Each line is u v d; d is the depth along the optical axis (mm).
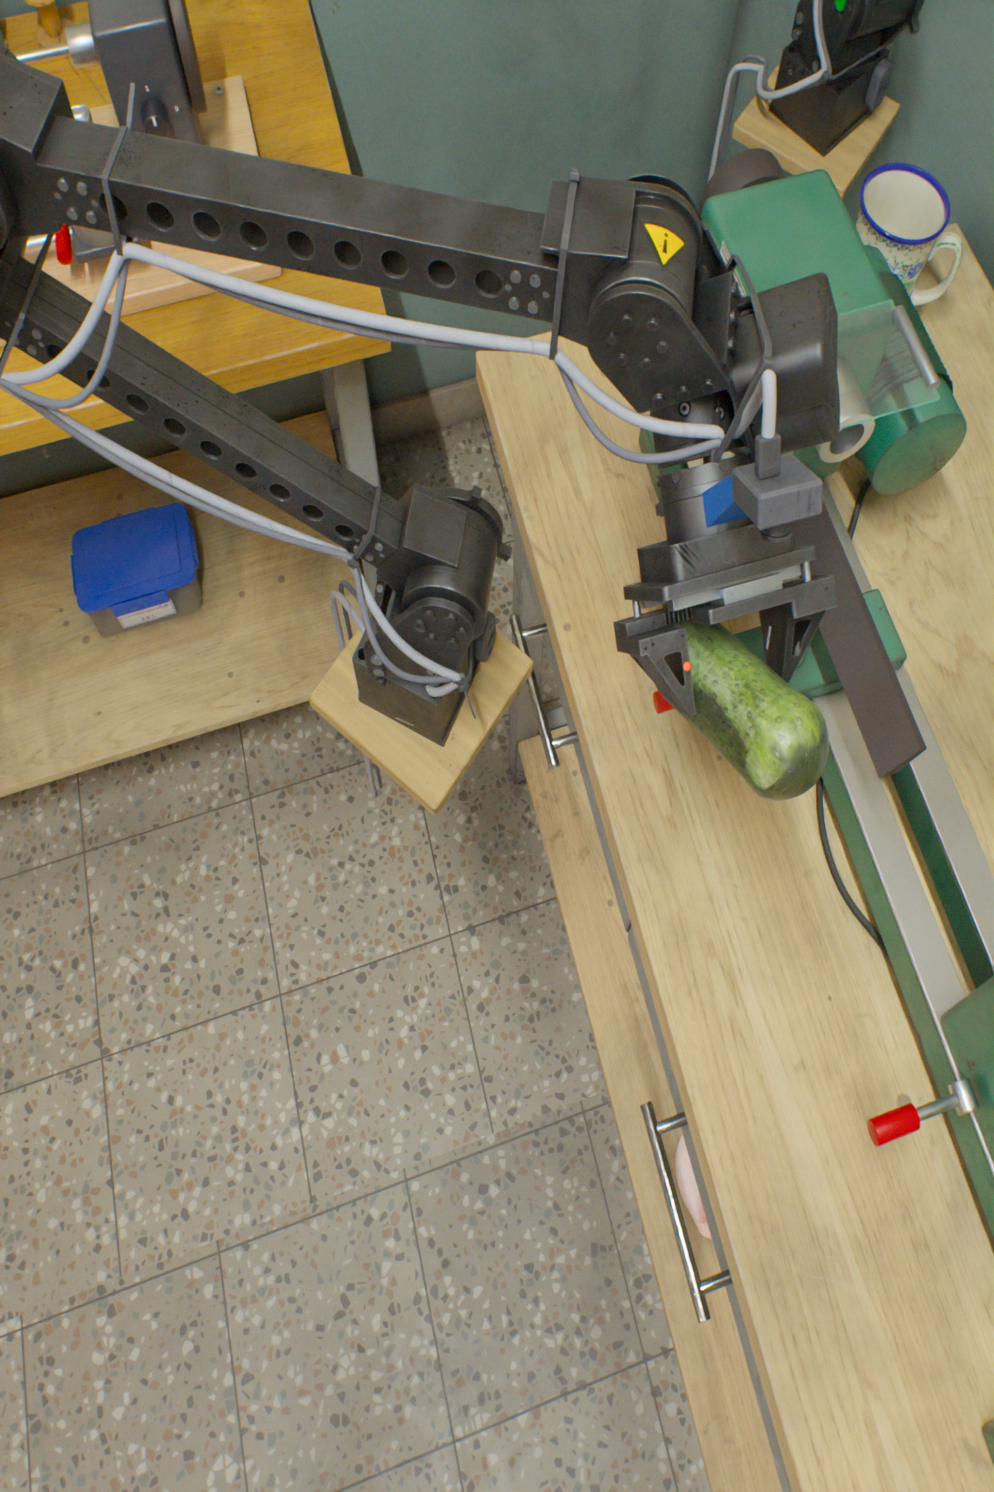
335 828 1820
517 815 1834
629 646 645
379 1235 1578
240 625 1785
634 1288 1556
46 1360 1511
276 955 1736
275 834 1815
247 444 716
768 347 552
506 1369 1514
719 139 1341
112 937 1744
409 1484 1460
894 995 865
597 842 1647
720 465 609
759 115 1236
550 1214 1593
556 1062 1677
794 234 847
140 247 580
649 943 878
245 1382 1504
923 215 1075
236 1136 1629
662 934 881
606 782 932
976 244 1204
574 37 1597
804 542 813
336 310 584
